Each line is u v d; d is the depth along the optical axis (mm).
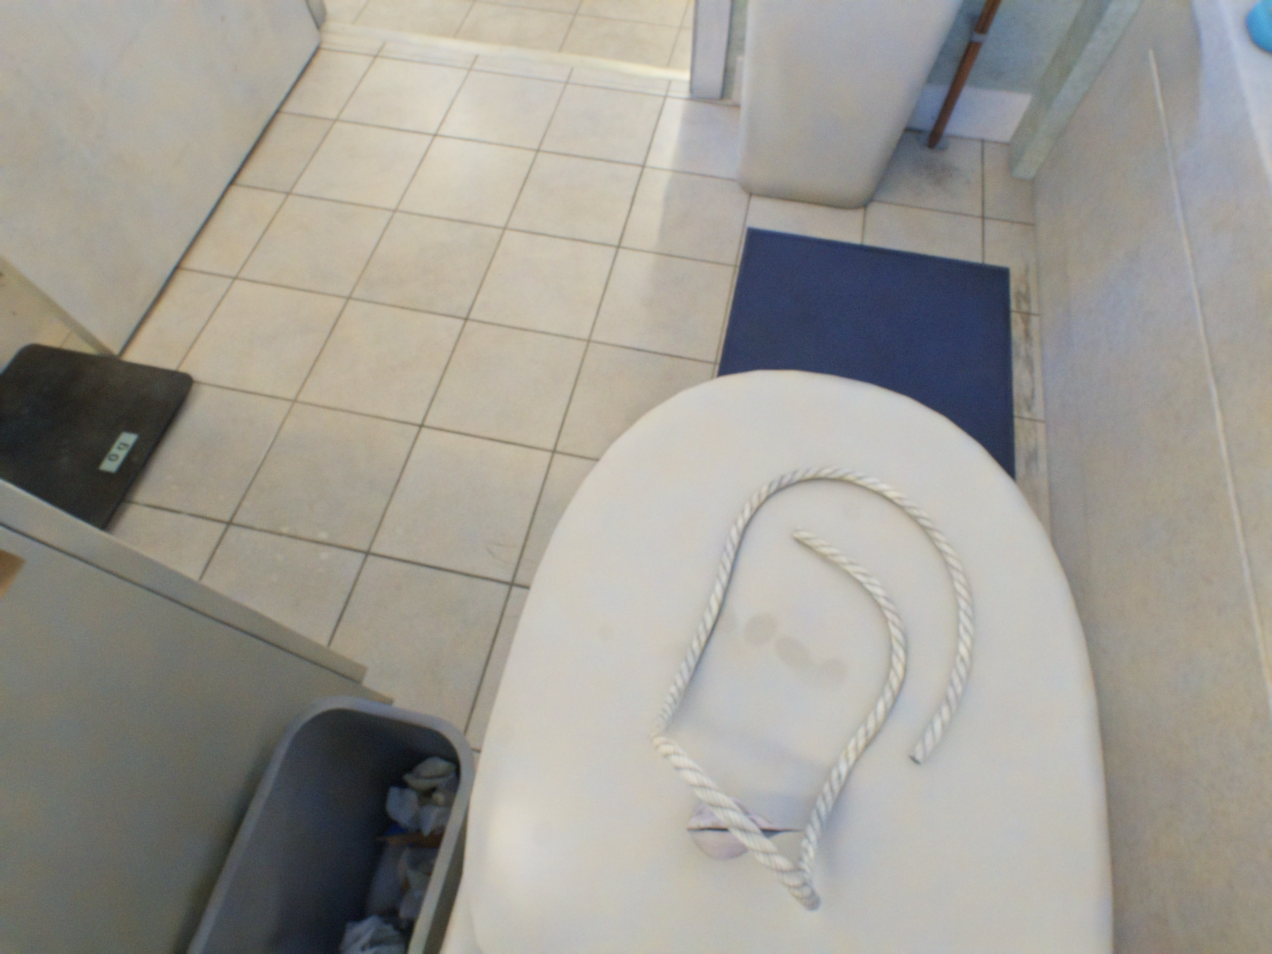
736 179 1225
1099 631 766
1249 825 529
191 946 503
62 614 364
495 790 396
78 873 407
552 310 1100
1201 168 751
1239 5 759
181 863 498
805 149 1105
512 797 394
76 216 948
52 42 879
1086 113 1060
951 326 1074
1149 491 726
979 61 1178
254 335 1080
